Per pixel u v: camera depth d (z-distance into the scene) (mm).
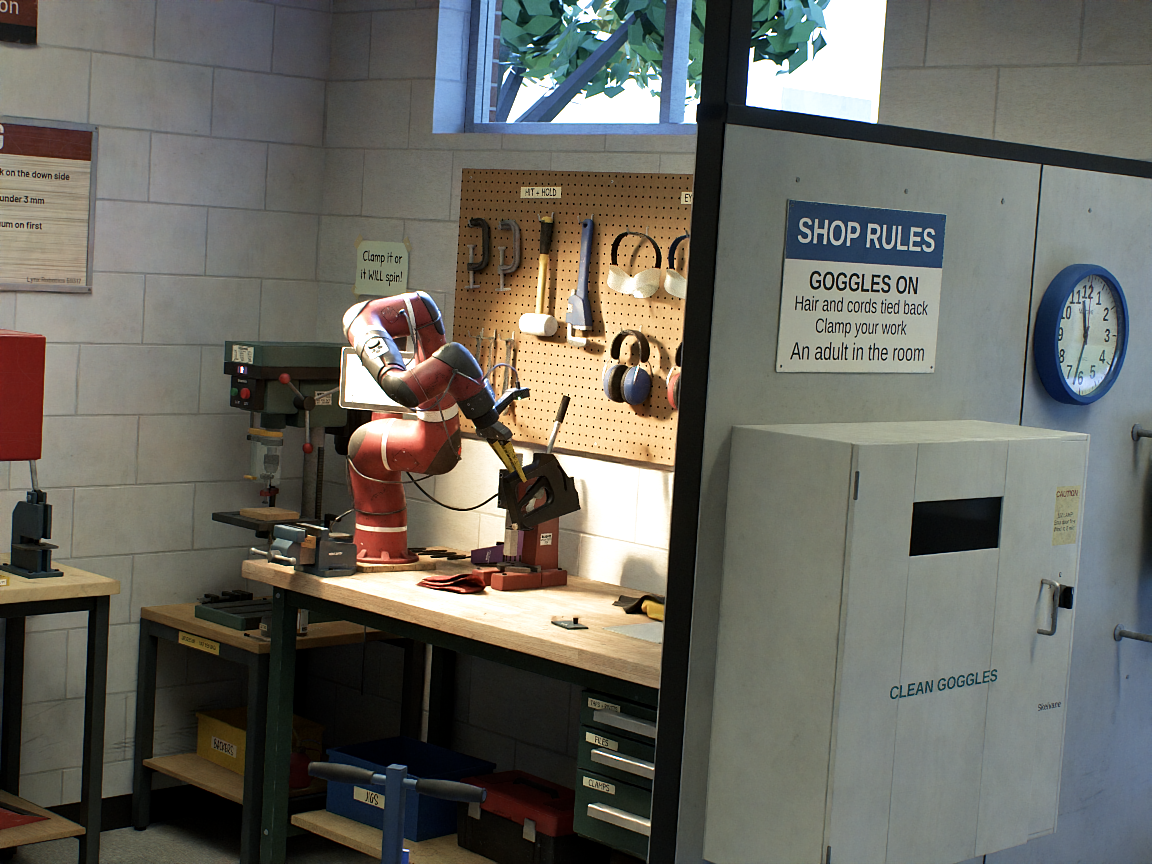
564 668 4720
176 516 6108
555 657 4639
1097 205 3703
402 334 5159
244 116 6120
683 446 3069
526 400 5677
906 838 3098
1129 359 3835
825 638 2961
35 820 5427
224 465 6207
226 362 5866
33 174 5656
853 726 2976
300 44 6231
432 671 5914
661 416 5315
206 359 6121
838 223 3196
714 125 3012
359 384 5510
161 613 5959
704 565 3071
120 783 6075
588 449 5508
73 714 5938
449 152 5926
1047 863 3830
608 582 5502
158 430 6032
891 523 2986
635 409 5380
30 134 5636
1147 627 3988
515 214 5693
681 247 5253
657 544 5371
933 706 3109
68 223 5747
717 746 3114
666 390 5300
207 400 6139
